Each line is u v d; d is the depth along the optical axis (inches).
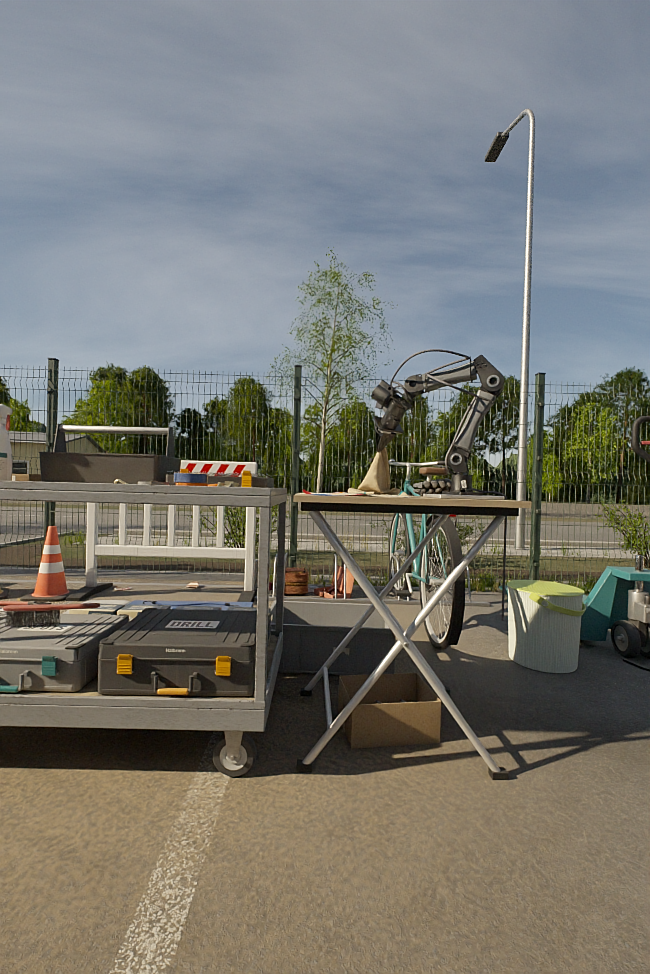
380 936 31.35
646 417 82.08
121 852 37.88
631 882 36.30
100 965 28.97
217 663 47.70
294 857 37.85
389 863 37.51
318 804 44.28
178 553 125.76
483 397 53.66
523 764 51.75
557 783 48.51
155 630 52.66
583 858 38.57
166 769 49.06
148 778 47.48
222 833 40.25
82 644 49.34
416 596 132.84
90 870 36.04
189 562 182.80
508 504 47.29
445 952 30.38
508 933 31.82
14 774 47.53
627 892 35.38
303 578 128.74
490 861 37.99
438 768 50.56
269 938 31.00
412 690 63.98
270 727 58.22
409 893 34.76
